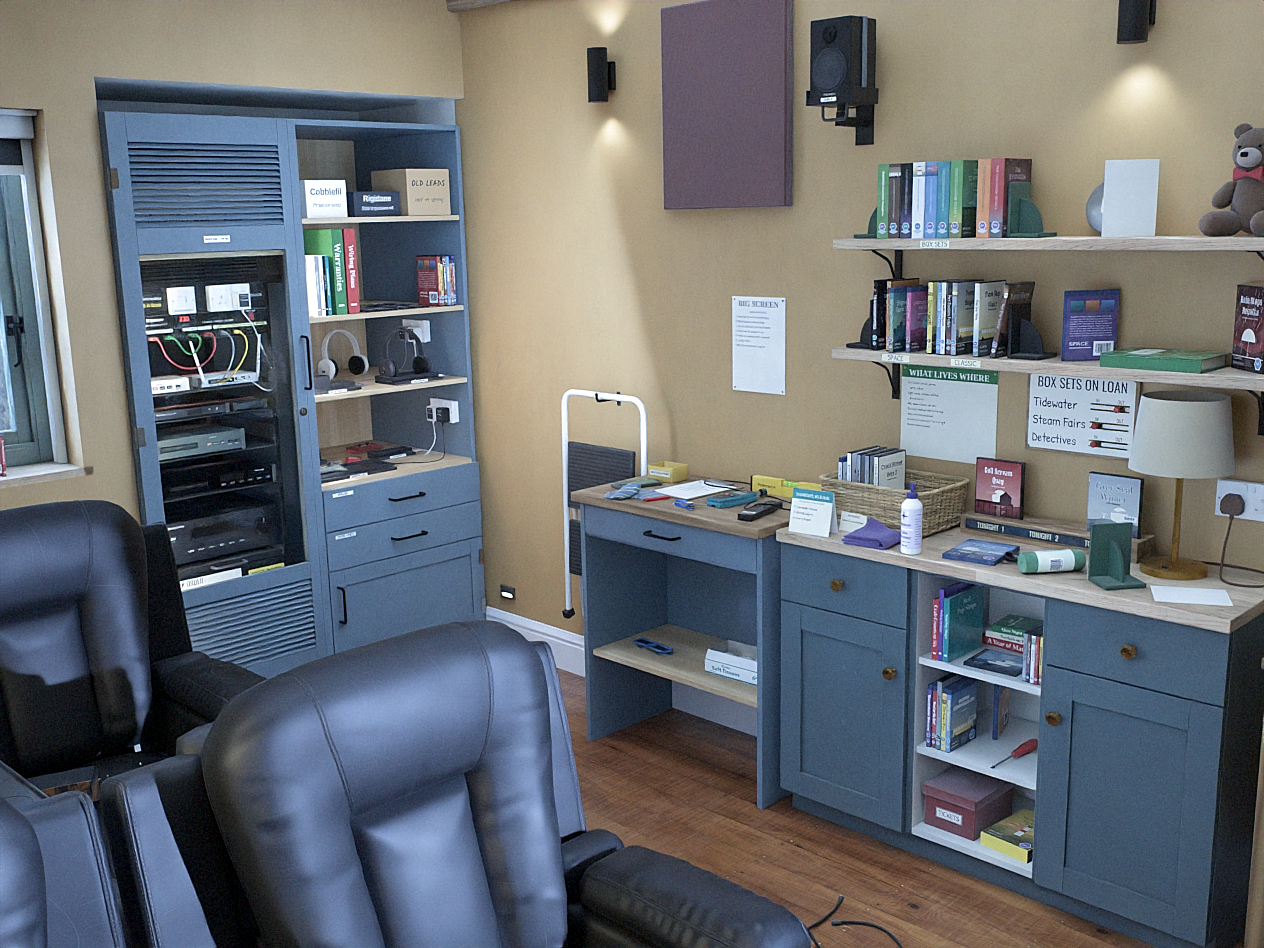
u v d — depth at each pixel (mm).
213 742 1823
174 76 3991
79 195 3833
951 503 3423
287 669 4520
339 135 4880
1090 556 2937
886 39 3479
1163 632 2778
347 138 5069
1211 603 2763
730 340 4048
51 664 3005
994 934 3043
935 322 3340
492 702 2061
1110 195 2964
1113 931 3044
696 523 3661
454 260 4889
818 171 3706
